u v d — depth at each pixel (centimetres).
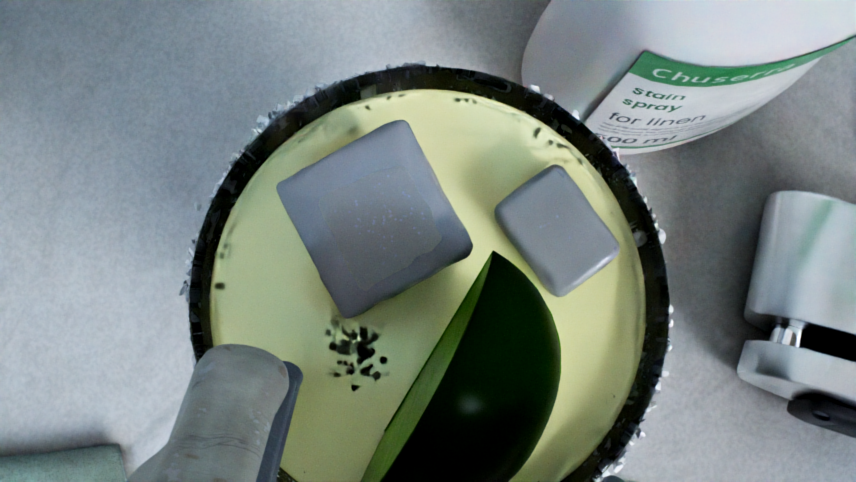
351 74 26.2
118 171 25.1
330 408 15.3
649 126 22.9
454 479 13.0
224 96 25.7
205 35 26.0
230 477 8.9
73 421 23.8
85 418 23.8
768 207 24.7
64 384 23.9
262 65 26.0
